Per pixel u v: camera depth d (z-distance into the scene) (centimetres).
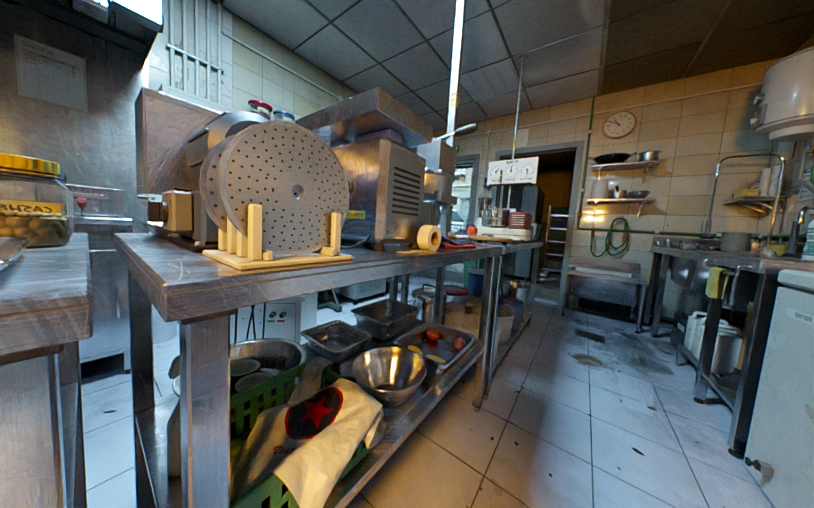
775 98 162.7
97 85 152.3
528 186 442.1
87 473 81.8
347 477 52.3
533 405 128.4
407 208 66.9
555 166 581.7
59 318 18.2
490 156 363.6
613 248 281.6
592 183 291.5
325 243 42.8
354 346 96.0
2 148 130.0
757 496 88.9
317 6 190.9
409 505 78.7
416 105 336.1
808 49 151.5
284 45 236.1
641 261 267.7
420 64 250.5
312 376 66.4
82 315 19.0
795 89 155.1
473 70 255.1
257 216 31.9
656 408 132.4
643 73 241.8
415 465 92.0
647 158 246.5
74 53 144.6
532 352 185.9
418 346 111.0
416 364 83.6
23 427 18.5
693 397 144.1
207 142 41.2
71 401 50.7
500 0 175.4
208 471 28.7
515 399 132.1
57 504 20.2
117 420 102.9
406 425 67.0
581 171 297.6
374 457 57.2
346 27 209.4
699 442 111.4
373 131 68.9
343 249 59.6
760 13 172.4
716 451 107.2
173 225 42.9
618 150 276.5
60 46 140.6
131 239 51.9
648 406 133.5
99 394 116.3
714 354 142.4
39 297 17.5
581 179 297.9
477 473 90.5
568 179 566.8
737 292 132.8
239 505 34.8
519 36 206.5
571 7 177.2
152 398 67.2
